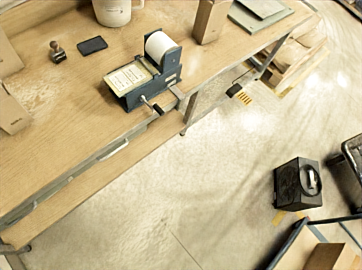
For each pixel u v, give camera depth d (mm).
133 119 695
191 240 1224
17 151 585
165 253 1171
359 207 1443
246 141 1589
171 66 676
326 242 1170
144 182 1333
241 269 1188
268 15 1032
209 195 1362
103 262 1097
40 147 603
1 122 537
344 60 2340
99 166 1146
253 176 1470
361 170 1297
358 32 2815
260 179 1468
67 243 1106
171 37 902
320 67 2169
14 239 908
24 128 620
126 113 701
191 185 1372
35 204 613
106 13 803
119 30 874
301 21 1169
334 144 1722
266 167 1518
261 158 1544
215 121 1625
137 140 1250
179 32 925
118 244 1152
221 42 940
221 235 1262
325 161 1627
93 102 700
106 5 768
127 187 1303
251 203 1381
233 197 1381
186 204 1314
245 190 1415
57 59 729
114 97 715
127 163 1179
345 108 1952
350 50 2487
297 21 1155
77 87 716
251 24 1011
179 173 1396
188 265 1160
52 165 587
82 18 878
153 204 1282
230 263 1196
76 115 669
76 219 1172
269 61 1658
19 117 580
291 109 1811
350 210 1466
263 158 1547
